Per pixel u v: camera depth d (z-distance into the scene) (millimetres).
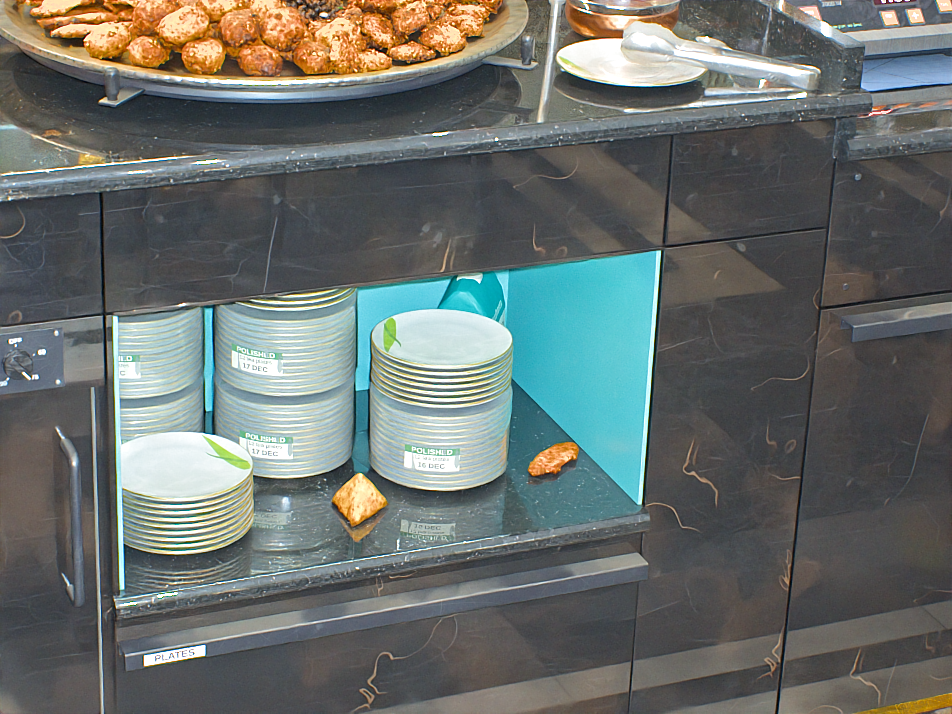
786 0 2938
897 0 2991
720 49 2735
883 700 3154
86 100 2579
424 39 2615
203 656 2672
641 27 2745
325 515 2815
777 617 3023
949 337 2951
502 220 2634
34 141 2451
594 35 2847
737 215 2754
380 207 2568
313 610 2736
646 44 2695
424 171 2572
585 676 2939
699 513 2907
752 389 2863
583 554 2862
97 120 2520
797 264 2816
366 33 2616
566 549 2849
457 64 2567
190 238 2495
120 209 2451
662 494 2873
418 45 2616
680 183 2706
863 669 3117
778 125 2727
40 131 2480
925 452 3010
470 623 2837
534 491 2893
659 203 2706
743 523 2940
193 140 2473
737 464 2900
